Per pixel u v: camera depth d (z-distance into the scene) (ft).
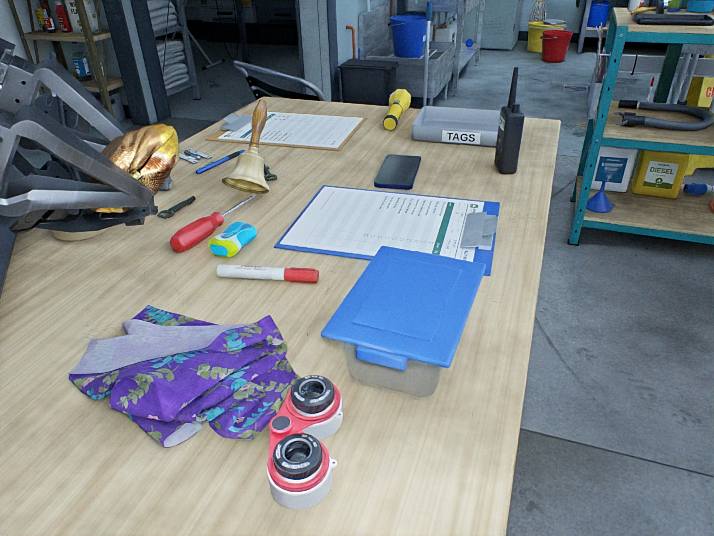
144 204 1.033
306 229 2.750
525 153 3.594
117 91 12.945
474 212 2.863
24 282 2.424
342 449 1.615
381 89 10.737
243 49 17.186
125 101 13.019
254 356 1.893
